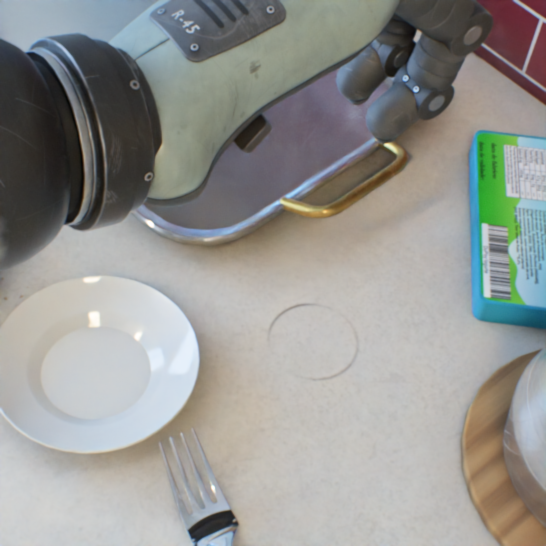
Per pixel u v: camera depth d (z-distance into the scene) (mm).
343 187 702
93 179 331
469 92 770
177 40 354
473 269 658
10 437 568
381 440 584
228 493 558
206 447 573
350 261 662
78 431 560
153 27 362
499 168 697
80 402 580
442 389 608
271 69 361
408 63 456
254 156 709
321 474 569
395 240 676
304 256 662
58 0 794
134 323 610
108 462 563
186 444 548
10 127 302
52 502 547
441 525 556
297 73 368
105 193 333
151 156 340
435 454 582
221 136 360
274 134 723
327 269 657
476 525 557
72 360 597
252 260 657
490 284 635
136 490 555
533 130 750
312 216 648
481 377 616
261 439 579
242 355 612
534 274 643
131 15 790
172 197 354
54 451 565
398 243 675
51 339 602
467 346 629
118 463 563
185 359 590
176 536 540
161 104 345
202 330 621
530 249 655
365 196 698
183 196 355
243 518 549
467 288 656
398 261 665
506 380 606
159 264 649
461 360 622
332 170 680
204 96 350
